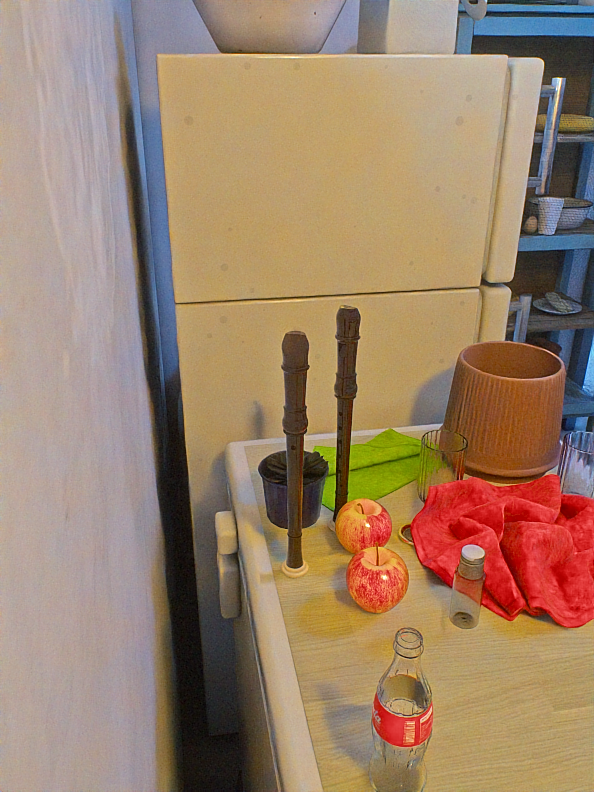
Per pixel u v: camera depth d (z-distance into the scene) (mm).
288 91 1026
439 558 876
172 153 1035
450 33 1191
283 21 1103
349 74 1031
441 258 1184
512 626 801
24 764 224
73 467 367
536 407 1013
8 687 213
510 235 1188
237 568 1028
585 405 2470
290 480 819
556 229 2327
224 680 1523
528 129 1115
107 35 906
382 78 1042
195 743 1619
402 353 1250
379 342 1232
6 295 249
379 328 1220
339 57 1019
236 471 1106
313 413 1271
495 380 1009
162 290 2468
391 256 1166
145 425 1093
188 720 1675
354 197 1112
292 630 794
